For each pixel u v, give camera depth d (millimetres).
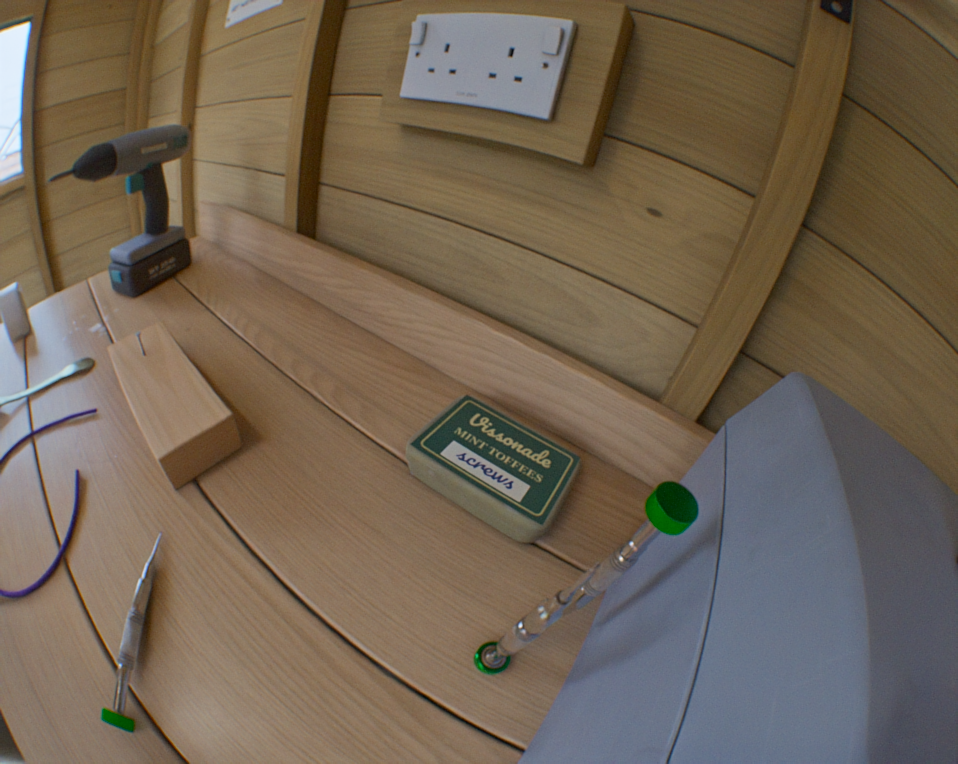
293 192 411
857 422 114
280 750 109
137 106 609
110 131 594
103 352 282
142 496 193
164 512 192
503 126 259
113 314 334
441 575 219
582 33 192
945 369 152
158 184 348
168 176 680
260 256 469
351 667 160
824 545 67
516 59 217
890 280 170
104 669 95
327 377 340
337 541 221
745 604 81
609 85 212
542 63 210
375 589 202
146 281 379
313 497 241
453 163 331
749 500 116
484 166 318
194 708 108
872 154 139
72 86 381
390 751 126
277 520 220
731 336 244
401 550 227
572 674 169
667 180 246
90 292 357
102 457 200
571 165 280
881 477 84
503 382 347
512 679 172
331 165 404
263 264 472
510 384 344
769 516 99
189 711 105
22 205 429
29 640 71
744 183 215
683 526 115
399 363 380
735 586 91
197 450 216
